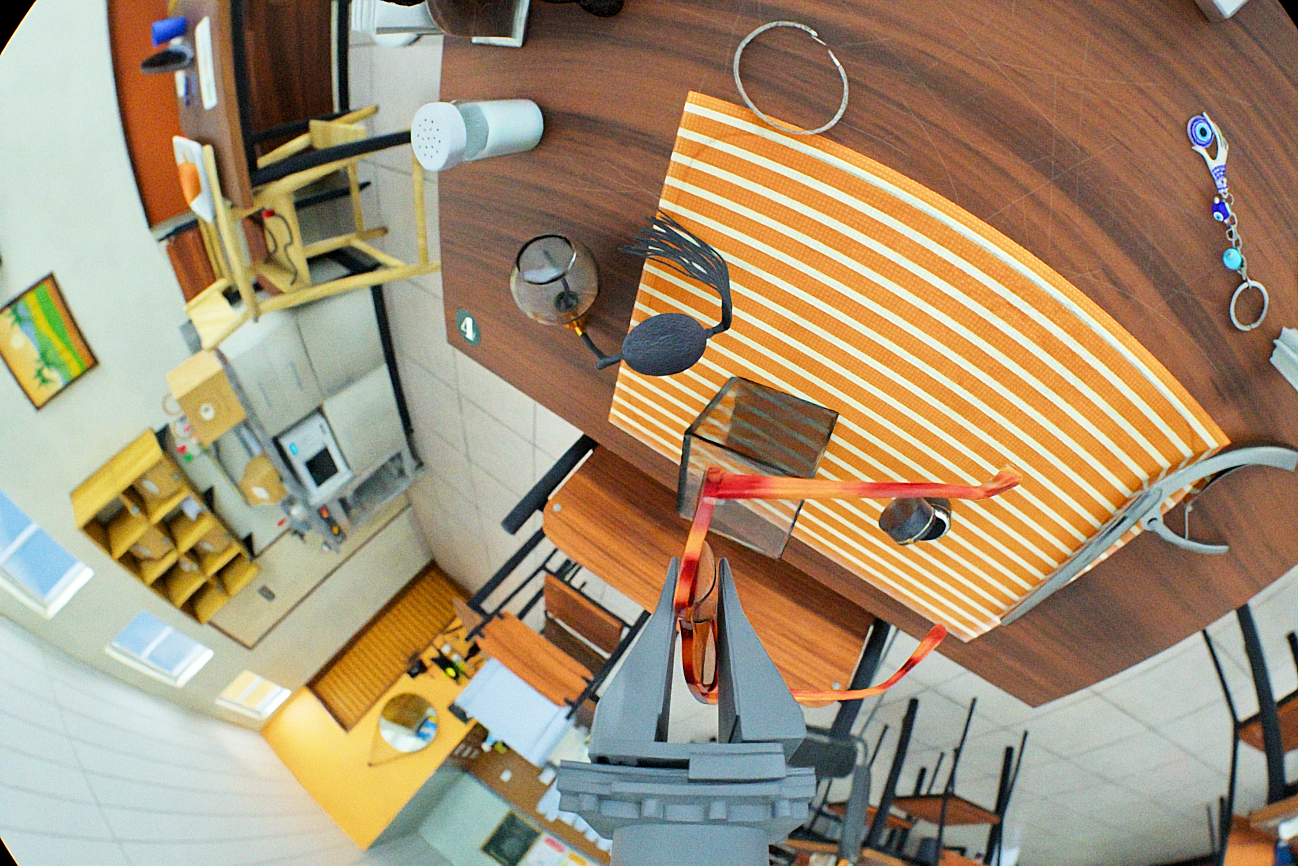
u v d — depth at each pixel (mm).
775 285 255
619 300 326
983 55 123
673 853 103
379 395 2224
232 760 1997
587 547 465
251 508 2196
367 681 3655
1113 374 165
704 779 108
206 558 1815
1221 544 147
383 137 907
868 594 366
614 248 300
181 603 1675
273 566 2543
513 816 4383
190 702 1982
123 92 557
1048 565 247
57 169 477
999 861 974
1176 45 60
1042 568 251
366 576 3686
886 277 216
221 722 2297
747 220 239
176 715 1738
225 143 563
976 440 237
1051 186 142
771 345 281
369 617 4003
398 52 1046
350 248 1906
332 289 1164
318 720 3155
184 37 434
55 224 573
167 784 1128
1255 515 126
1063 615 259
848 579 369
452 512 3233
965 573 293
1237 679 615
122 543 1201
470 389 2004
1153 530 176
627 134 242
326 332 1707
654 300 307
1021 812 1782
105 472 1126
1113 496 195
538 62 233
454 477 2771
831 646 436
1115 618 229
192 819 1096
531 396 457
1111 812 1316
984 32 116
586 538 470
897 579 335
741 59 183
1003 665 322
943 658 1397
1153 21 61
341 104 1265
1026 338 188
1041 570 252
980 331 202
